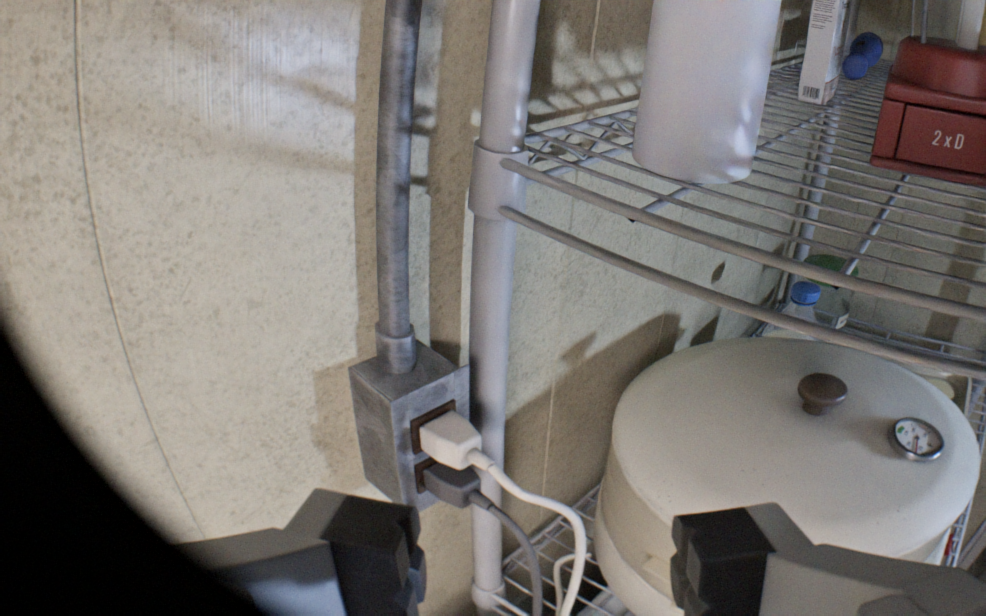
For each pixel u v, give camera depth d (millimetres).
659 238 592
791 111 533
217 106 221
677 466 379
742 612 52
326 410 275
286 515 240
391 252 291
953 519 317
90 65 169
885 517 317
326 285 277
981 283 230
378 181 290
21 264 135
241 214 233
